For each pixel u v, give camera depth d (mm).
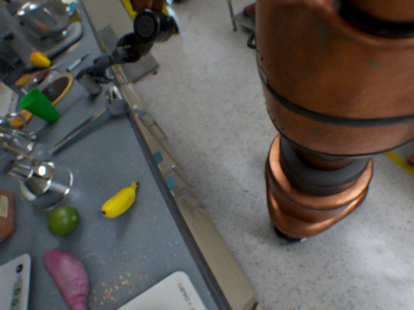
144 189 447
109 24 1735
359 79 258
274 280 1046
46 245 452
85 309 327
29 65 973
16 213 533
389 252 947
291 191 759
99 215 449
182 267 350
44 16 861
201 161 1525
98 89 671
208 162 1504
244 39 2068
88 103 673
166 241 380
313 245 1070
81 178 519
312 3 234
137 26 423
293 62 306
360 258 973
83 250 419
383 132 339
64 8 926
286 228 920
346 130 352
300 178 687
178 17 2724
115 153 523
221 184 1397
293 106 372
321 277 988
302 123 395
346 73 260
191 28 2471
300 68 304
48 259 373
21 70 1068
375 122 314
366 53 222
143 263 371
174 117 1809
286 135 490
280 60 327
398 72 233
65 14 933
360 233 1025
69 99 729
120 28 1802
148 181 454
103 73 555
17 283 405
